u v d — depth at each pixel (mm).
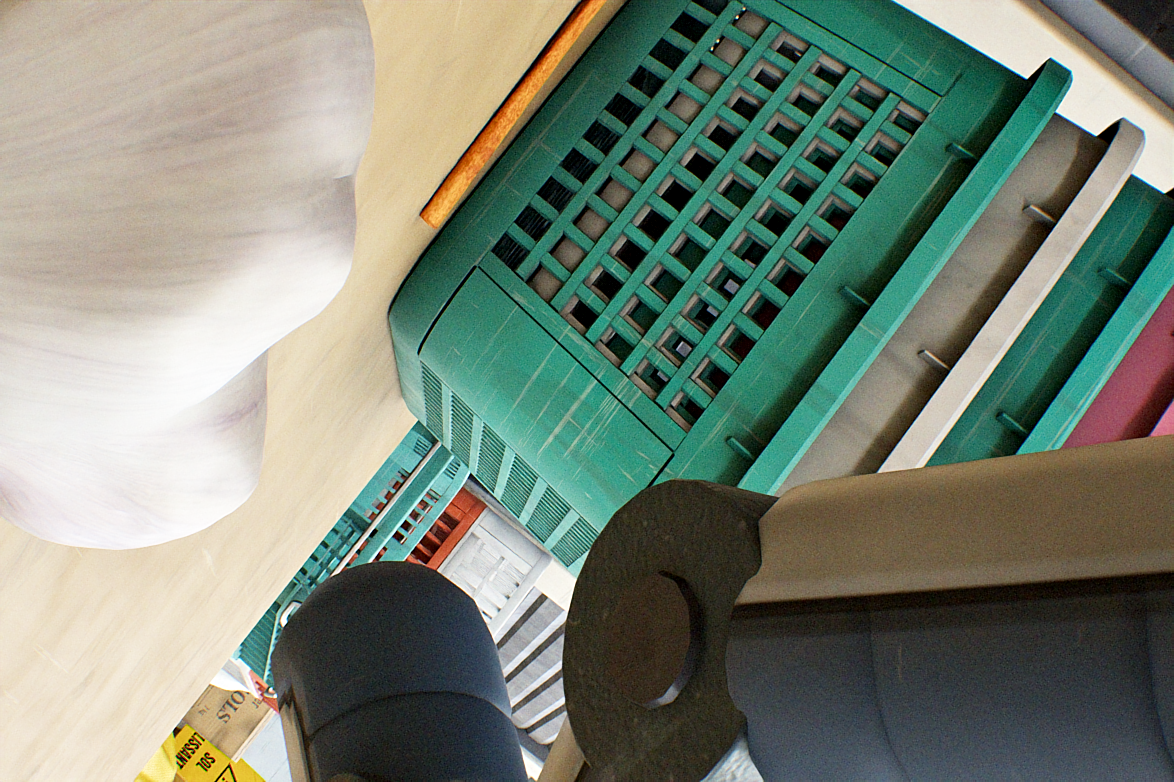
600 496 619
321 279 177
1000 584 77
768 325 626
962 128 625
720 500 92
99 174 167
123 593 554
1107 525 74
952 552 80
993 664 77
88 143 167
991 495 80
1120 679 72
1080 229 612
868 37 632
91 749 715
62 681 559
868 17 634
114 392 173
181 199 168
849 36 631
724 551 91
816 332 614
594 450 614
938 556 81
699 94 629
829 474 610
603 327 616
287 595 2222
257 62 170
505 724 138
